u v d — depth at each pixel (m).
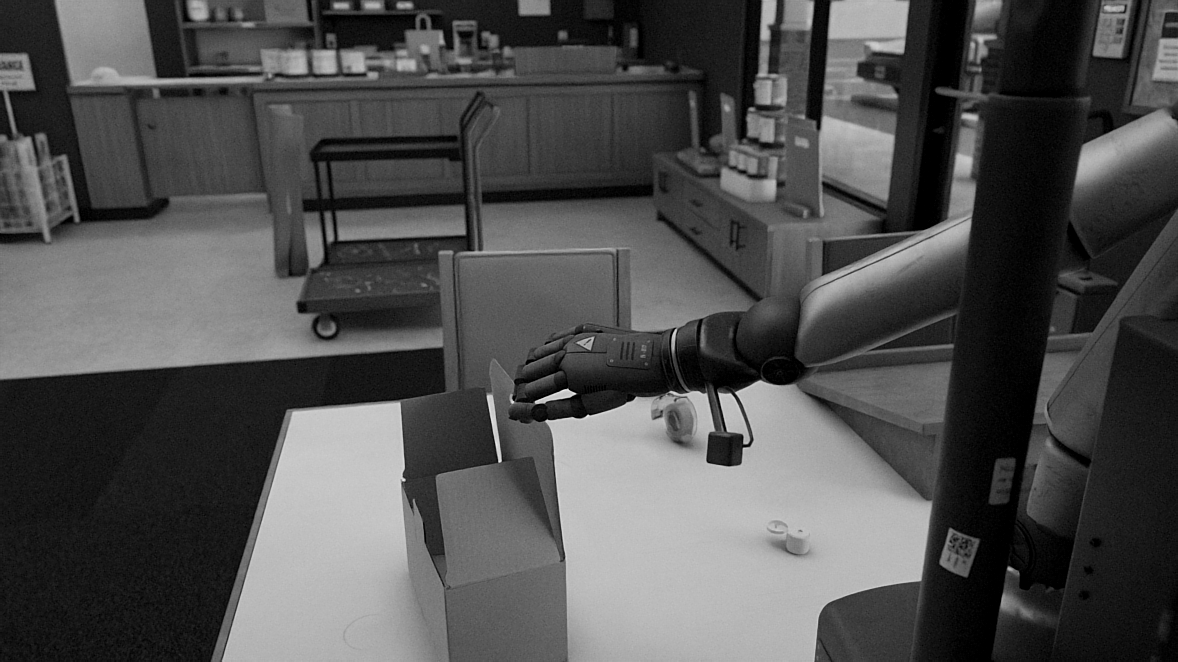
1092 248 0.605
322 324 4.017
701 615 1.046
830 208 4.438
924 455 1.276
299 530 1.218
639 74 6.580
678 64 7.351
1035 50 0.483
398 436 1.479
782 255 4.180
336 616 1.047
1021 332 0.529
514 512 0.909
